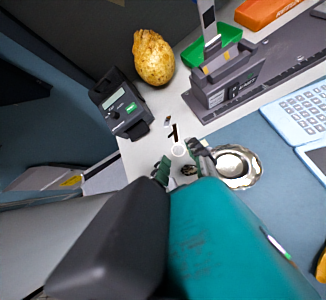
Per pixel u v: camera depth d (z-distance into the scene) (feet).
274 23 0.759
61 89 1.222
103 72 1.126
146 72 0.849
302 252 0.470
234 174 0.640
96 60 1.021
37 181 2.649
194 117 0.851
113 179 2.081
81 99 1.397
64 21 0.770
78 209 0.277
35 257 0.186
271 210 0.542
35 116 1.383
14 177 2.369
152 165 0.911
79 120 1.665
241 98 0.690
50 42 0.831
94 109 1.589
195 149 0.393
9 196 3.079
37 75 1.050
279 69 0.638
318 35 0.597
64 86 1.207
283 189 0.541
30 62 0.959
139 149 1.016
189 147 0.449
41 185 2.874
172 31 1.028
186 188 0.171
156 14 0.895
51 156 2.182
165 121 0.943
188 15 0.969
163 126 0.940
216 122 0.767
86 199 0.323
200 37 0.937
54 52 0.838
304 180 0.518
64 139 1.902
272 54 0.675
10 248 0.171
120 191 0.172
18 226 0.192
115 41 0.952
